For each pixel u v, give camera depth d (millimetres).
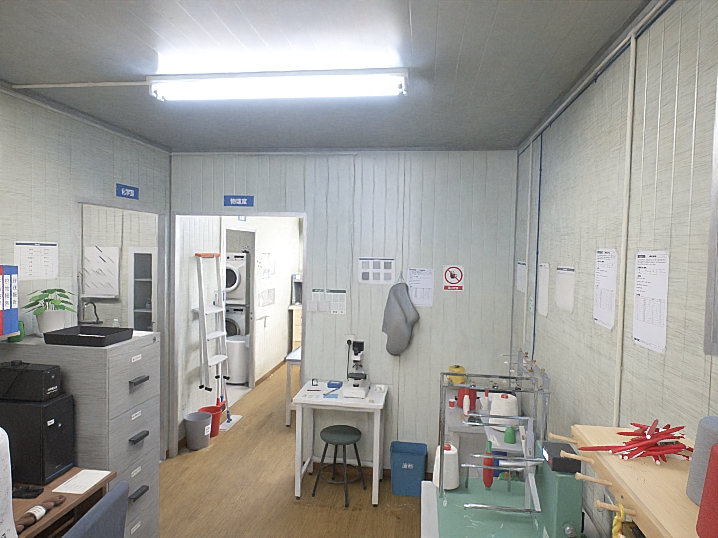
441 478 1849
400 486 3467
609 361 1724
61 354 2270
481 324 3609
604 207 1814
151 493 2643
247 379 6205
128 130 3310
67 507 1901
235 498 3385
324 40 1811
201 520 3104
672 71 1337
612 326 1703
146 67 2130
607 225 1779
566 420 2206
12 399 2108
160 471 3762
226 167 3852
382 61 1999
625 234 1595
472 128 3046
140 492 2482
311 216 3766
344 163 3713
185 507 3253
